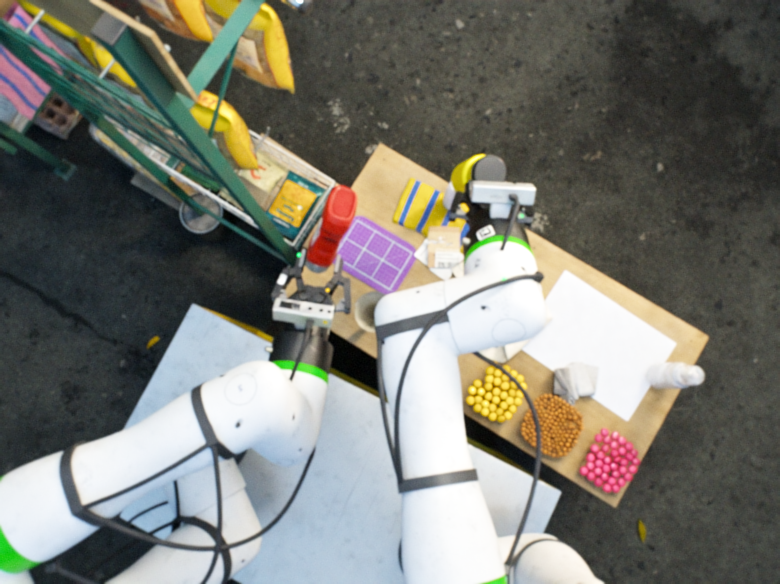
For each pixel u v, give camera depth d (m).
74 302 2.158
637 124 2.229
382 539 1.309
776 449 2.063
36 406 2.108
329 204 0.969
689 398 2.090
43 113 2.190
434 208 1.429
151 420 0.790
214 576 1.018
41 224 2.199
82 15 0.637
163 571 0.956
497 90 2.253
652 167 2.206
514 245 0.843
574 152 2.217
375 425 1.343
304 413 0.860
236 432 0.772
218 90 2.264
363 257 1.413
